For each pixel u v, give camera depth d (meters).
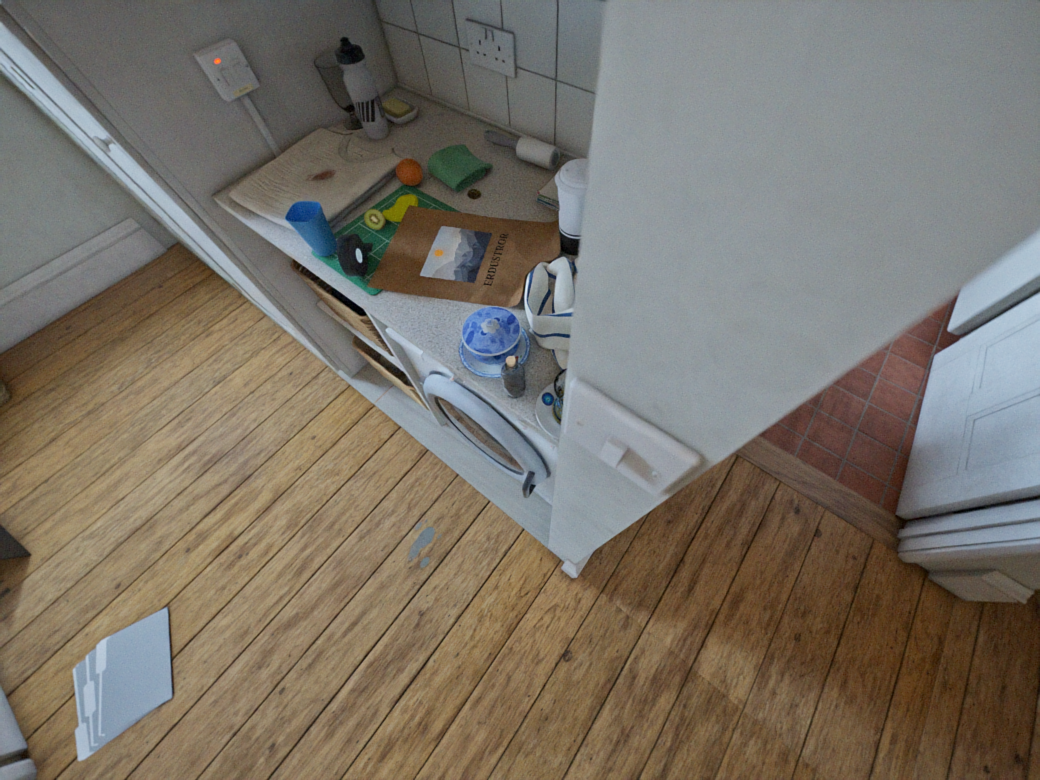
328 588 1.339
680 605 1.278
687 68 0.088
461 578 1.339
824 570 1.311
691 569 1.327
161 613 1.313
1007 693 1.140
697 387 0.171
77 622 1.316
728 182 0.101
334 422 1.643
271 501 1.491
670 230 0.122
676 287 0.137
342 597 1.324
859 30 0.068
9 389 1.782
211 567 1.385
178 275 2.099
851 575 1.301
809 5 0.070
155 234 2.131
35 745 1.163
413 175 0.922
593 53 0.781
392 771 1.107
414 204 0.914
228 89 0.867
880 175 0.081
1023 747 1.083
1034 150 0.066
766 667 1.190
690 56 0.086
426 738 1.139
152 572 1.384
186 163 0.902
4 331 1.854
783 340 0.125
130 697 1.206
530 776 1.092
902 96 0.071
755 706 1.147
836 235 0.094
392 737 1.143
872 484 1.441
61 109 1.090
